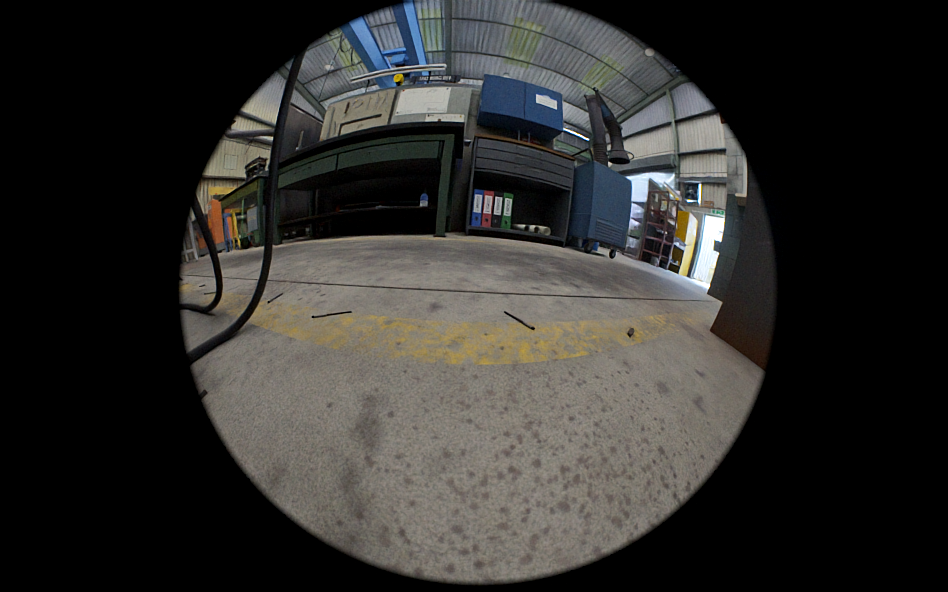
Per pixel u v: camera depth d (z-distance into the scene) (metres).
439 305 0.256
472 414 0.105
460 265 0.481
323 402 0.081
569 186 1.266
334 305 0.212
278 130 0.059
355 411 0.085
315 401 0.078
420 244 0.796
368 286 0.298
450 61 2.692
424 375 0.134
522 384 0.134
